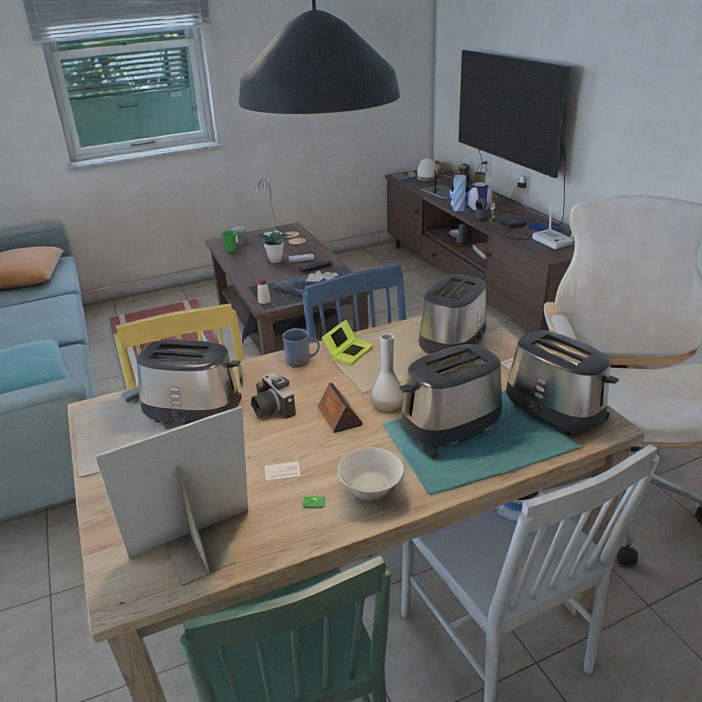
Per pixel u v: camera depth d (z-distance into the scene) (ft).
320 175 14.501
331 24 3.974
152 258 13.822
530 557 4.602
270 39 12.693
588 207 7.360
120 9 11.276
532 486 5.322
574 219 7.435
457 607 6.852
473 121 12.881
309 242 12.196
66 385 7.342
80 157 12.529
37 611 6.976
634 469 4.548
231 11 12.159
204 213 13.827
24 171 11.996
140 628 4.265
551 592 5.216
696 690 5.887
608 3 9.467
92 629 3.975
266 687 4.193
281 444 5.503
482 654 6.357
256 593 4.564
